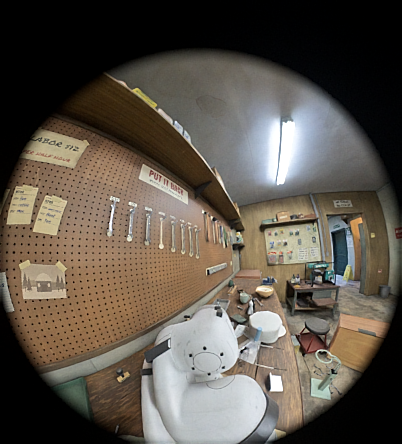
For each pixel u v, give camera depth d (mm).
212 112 407
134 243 376
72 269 165
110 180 262
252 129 529
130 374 162
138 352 284
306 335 632
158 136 298
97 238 246
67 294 137
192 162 520
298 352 519
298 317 1108
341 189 739
